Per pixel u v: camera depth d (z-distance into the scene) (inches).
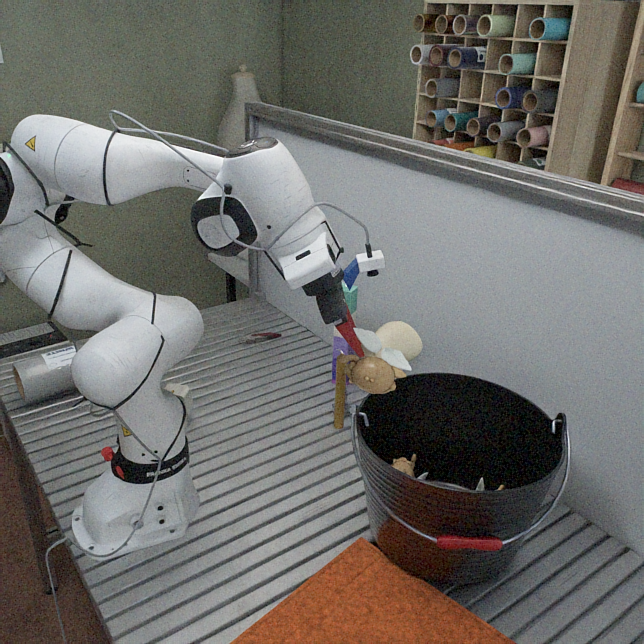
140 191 37.59
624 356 40.28
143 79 99.95
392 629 37.05
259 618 37.66
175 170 37.81
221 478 48.75
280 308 75.86
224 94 108.62
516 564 41.86
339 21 97.11
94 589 39.22
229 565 41.17
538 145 61.25
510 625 37.66
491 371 50.05
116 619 37.35
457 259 50.18
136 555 41.72
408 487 36.31
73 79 94.15
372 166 55.92
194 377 61.88
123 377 36.12
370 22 91.56
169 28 99.32
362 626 37.18
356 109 98.68
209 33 103.22
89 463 49.93
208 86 106.46
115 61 96.58
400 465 42.26
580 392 43.66
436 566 39.01
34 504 70.64
